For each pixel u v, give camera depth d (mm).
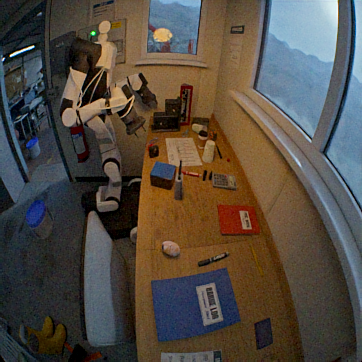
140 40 1017
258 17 539
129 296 688
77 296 909
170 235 668
